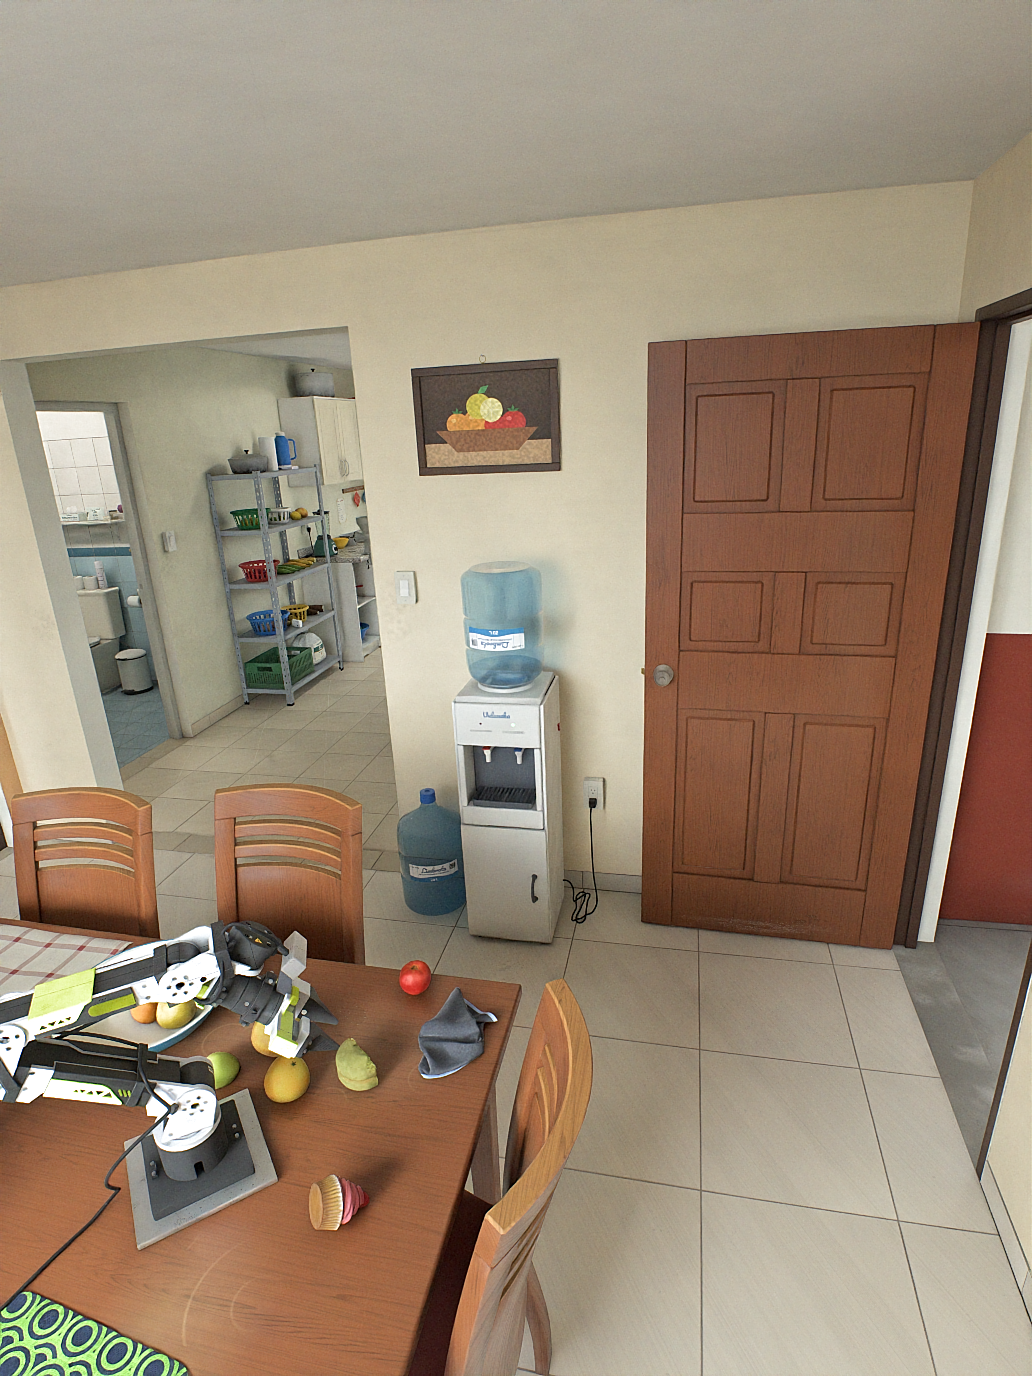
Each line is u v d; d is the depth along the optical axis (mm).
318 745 4583
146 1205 1042
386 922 2877
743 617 2332
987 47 1266
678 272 2244
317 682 5780
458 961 2644
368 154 1666
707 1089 2081
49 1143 1153
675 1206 1765
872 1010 2327
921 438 2055
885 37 1226
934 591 2163
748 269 2202
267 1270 961
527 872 2598
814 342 2034
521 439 2493
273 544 5694
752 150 1745
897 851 2448
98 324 2697
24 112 1346
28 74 1209
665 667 2436
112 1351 872
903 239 2091
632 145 1687
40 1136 1165
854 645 2280
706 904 2693
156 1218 1018
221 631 5082
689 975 2522
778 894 2608
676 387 2159
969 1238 1651
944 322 2135
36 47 1130
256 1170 1089
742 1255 1649
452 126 1537
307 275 2482
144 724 5067
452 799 3035
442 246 2363
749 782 2507
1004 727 2469
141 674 5683
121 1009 961
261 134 1522
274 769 4274
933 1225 1686
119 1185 1082
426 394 2512
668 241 2223
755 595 2301
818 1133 1930
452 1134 1146
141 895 1790
